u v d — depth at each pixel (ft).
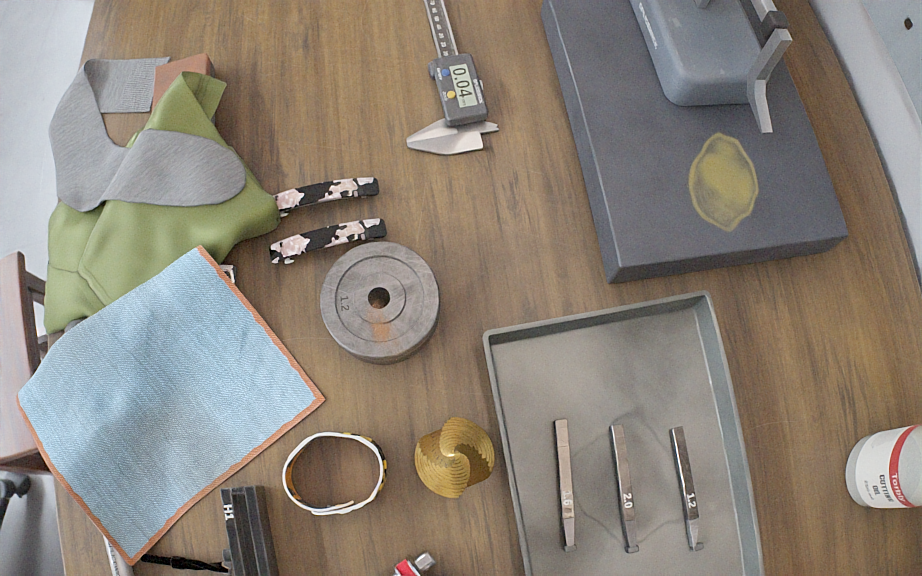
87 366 1.332
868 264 1.519
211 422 1.409
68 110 1.661
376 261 1.437
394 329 1.392
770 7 1.128
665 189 1.437
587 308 1.491
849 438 1.382
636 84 1.522
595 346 1.460
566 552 1.323
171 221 1.458
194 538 1.333
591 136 1.476
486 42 1.713
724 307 1.488
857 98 1.731
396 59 1.698
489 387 1.440
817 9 1.825
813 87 1.687
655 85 1.522
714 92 1.434
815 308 1.484
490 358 1.376
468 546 1.335
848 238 1.541
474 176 1.590
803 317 1.478
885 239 1.541
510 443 1.398
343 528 1.347
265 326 1.465
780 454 1.378
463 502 1.365
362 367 1.454
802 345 1.457
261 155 1.615
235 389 1.433
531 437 1.401
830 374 1.433
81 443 1.276
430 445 1.270
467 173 1.593
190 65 1.613
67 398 1.327
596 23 1.579
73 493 1.230
